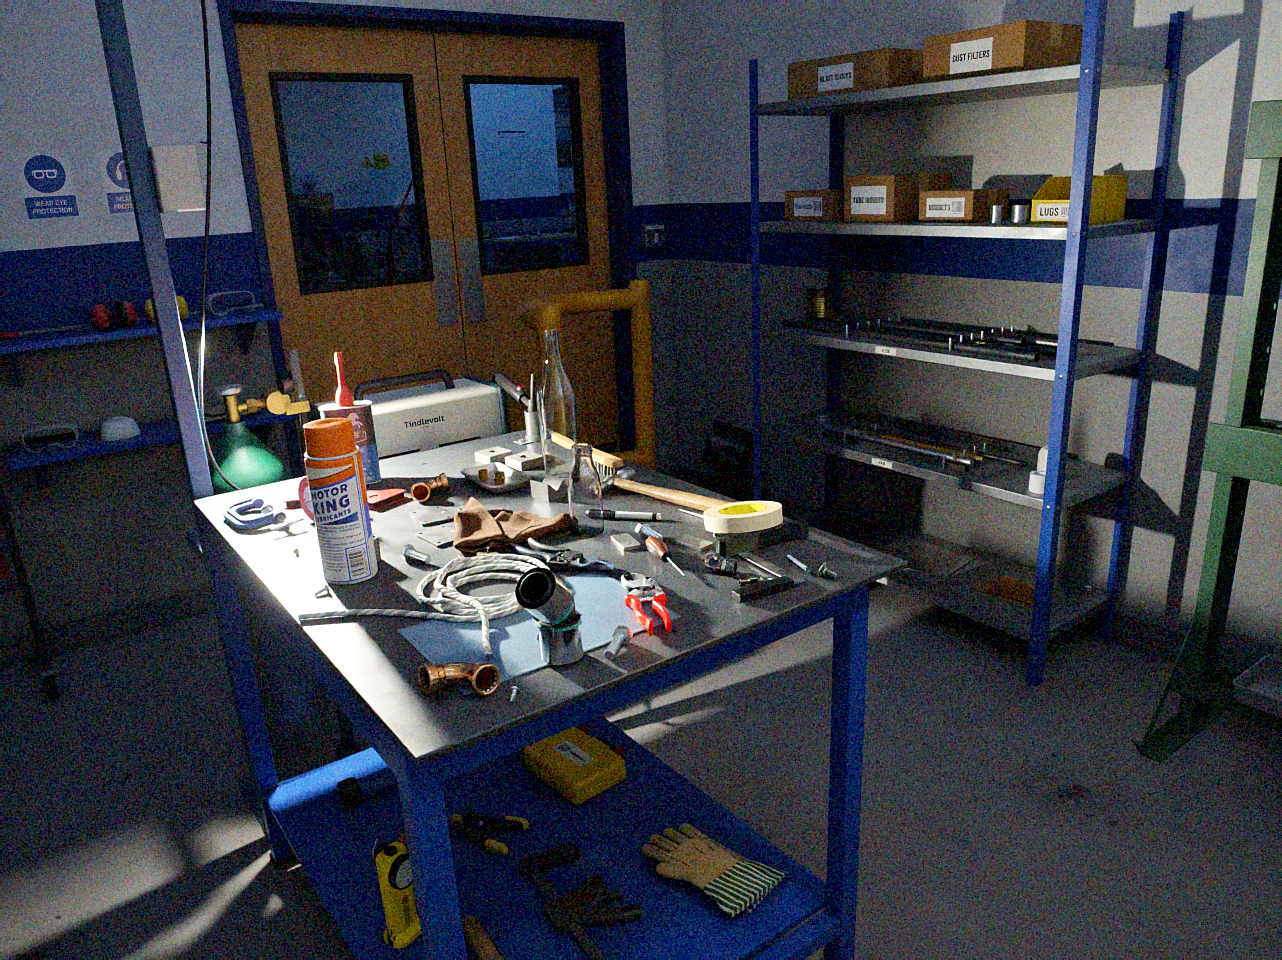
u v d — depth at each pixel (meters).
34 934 1.893
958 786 2.241
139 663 3.034
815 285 3.587
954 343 2.704
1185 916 1.806
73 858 2.119
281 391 2.036
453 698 1.088
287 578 1.455
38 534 3.013
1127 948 1.740
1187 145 2.401
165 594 3.296
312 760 2.231
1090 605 2.776
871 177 2.829
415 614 1.295
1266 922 1.776
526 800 1.951
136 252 2.997
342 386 1.858
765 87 3.566
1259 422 2.178
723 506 1.588
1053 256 2.776
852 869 1.592
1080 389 2.801
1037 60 2.381
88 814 2.276
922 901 1.889
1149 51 2.423
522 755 2.108
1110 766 2.282
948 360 2.662
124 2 2.814
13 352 2.626
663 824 1.858
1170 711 2.496
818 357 3.659
